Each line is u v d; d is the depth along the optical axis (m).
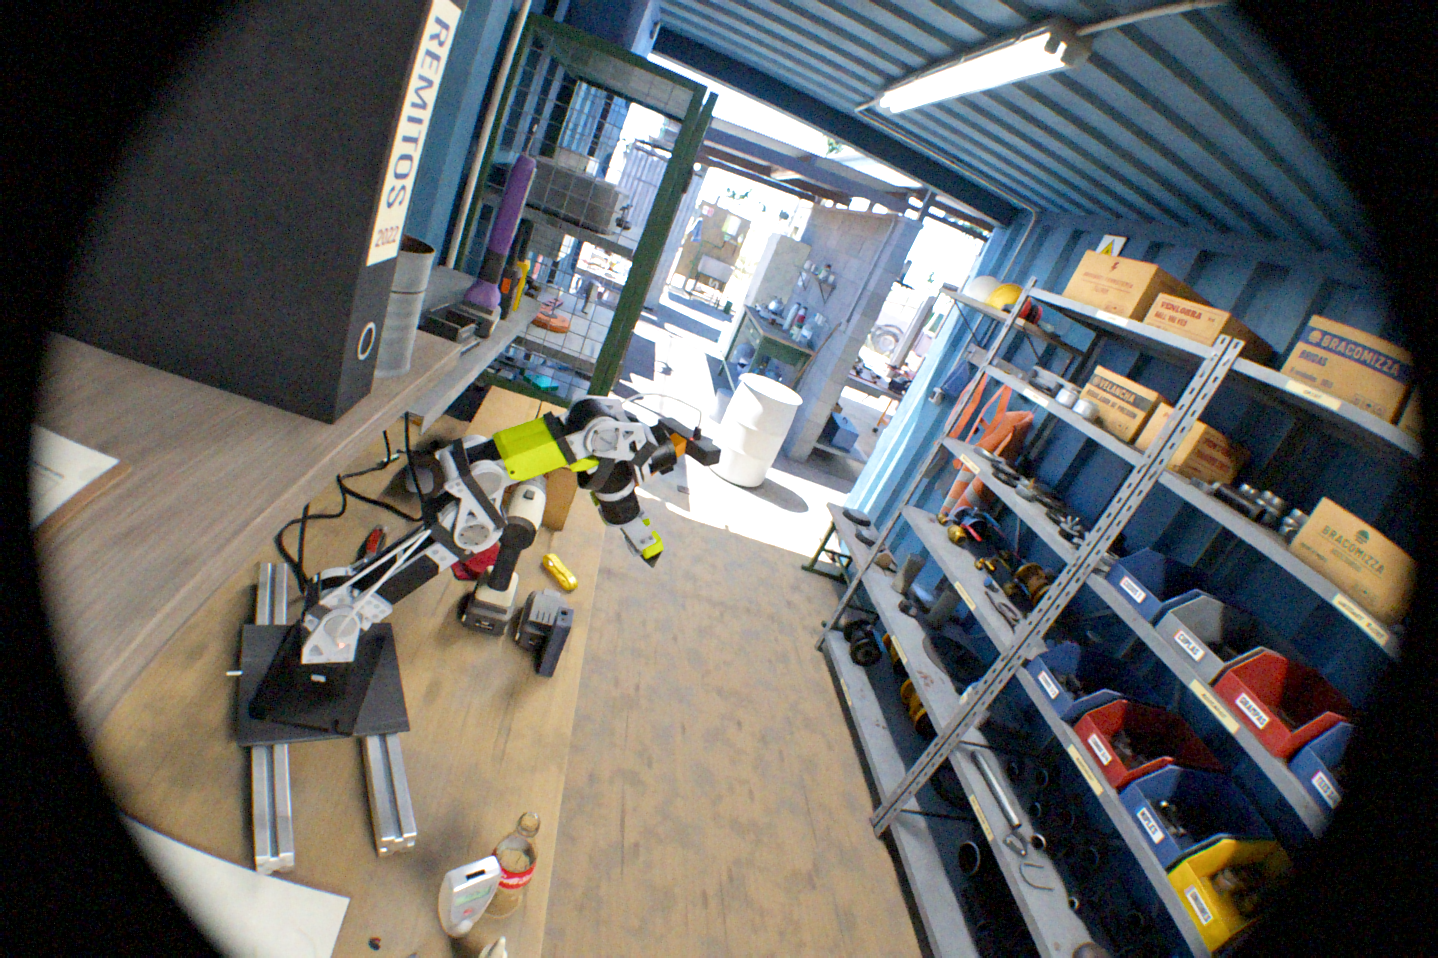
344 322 0.375
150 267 0.339
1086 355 2.500
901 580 2.754
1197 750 1.498
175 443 0.317
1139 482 1.579
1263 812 1.319
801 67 2.551
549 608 1.071
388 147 0.336
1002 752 1.994
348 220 0.349
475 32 1.143
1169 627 1.383
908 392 3.899
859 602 3.232
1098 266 2.141
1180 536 1.887
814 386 5.460
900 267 4.840
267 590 0.852
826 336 5.595
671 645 2.597
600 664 2.331
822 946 1.650
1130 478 1.604
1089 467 2.361
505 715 0.903
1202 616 1.416
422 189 1.255
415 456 1.422
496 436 0.743
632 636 2.547
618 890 1.584
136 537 0.251
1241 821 1.299
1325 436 1.482
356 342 0.400
